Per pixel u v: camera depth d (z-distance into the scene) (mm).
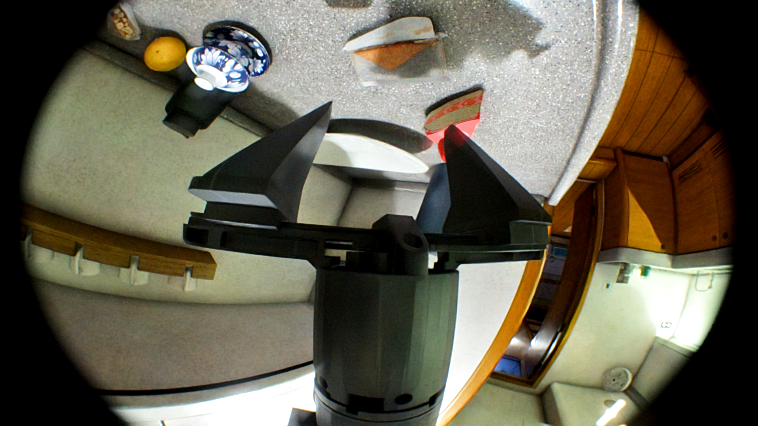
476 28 106
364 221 665
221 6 91
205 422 95
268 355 294
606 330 701
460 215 109
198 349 218
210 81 154
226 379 181
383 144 305
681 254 381
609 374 469
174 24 98
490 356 329
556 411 423
